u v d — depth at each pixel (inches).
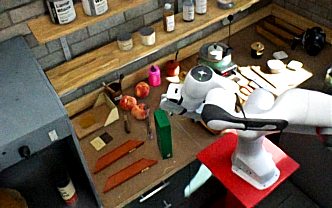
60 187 51.60
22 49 53.04
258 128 37.77
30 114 40.76
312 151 73.20
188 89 40.86
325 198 75.17
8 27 55.52
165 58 80.34
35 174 60.88
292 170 55.09
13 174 59.80
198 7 72.77
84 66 61.89
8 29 55.69
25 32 57.70
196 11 73.95
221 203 86.40
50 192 57.49
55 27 53.83
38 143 39.96
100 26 66.09
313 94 37.09
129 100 70.35
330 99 36.41
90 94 72.40
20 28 56.82
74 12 55.31
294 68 75.96
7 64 50.07
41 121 39.59
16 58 51.13
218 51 76.61
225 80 40.58
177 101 43.78
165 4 66.77
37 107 41.66
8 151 37.96
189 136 64.39
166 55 80.88
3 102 43.09
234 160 55.84
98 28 66.05
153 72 74.88
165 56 80.60
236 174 55.83
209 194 79.49
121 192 56.16
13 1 53.86
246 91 72.09
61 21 54.01
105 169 60.30
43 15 58.07
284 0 91.75
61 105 41.51
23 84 45.72
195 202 76.29
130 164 59.61
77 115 72.31
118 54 65.27
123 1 58.67
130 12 68.60
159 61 79.66
